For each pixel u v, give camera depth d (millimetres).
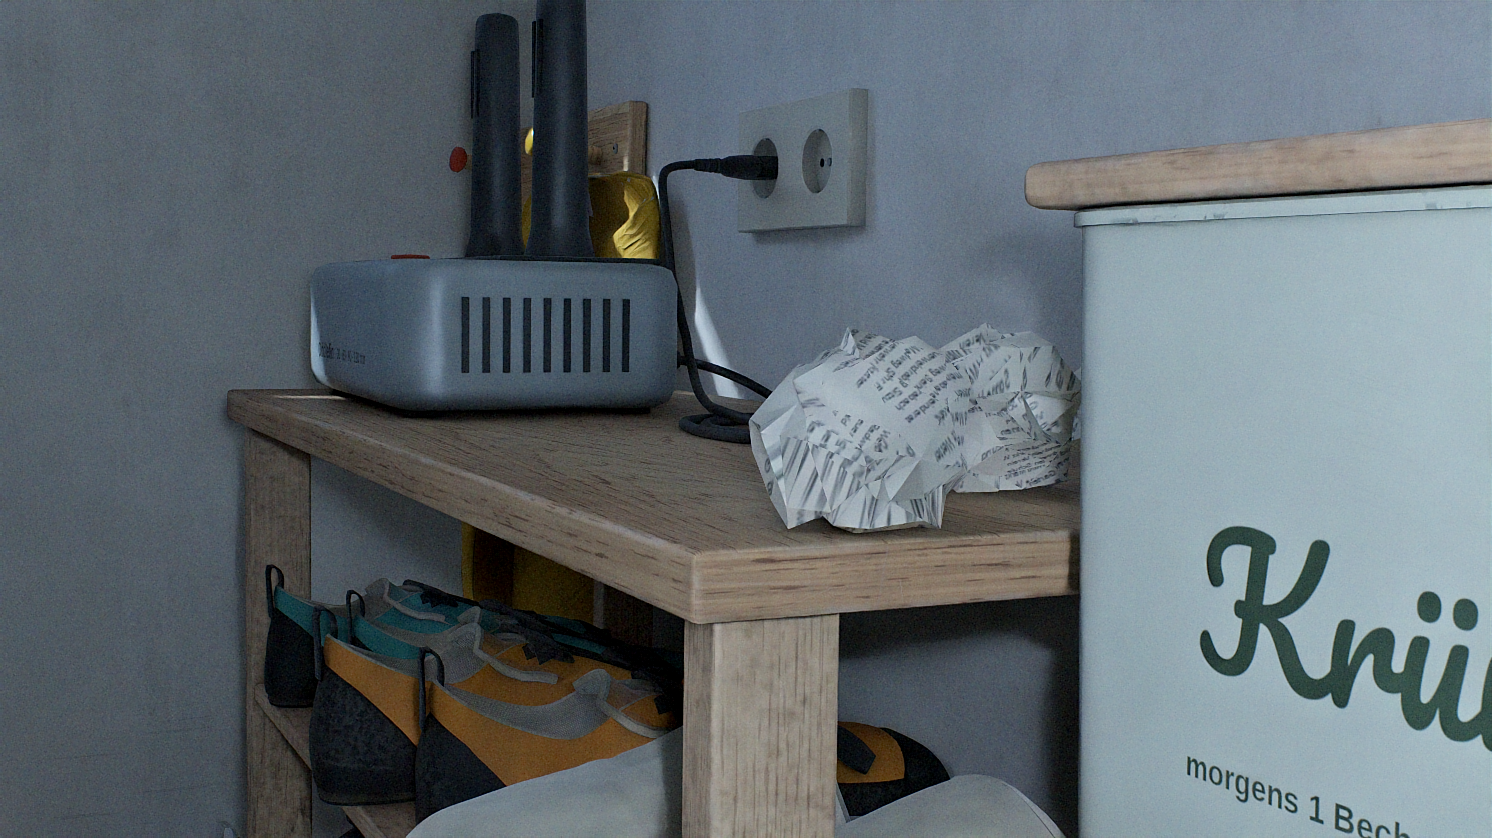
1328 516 338
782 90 1091
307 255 1549
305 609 1058
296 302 1548
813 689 477
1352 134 326
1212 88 729
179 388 1508
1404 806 324
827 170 1033
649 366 939
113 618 1498
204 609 1532
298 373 1553
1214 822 370
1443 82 619
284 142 1533
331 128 1550
